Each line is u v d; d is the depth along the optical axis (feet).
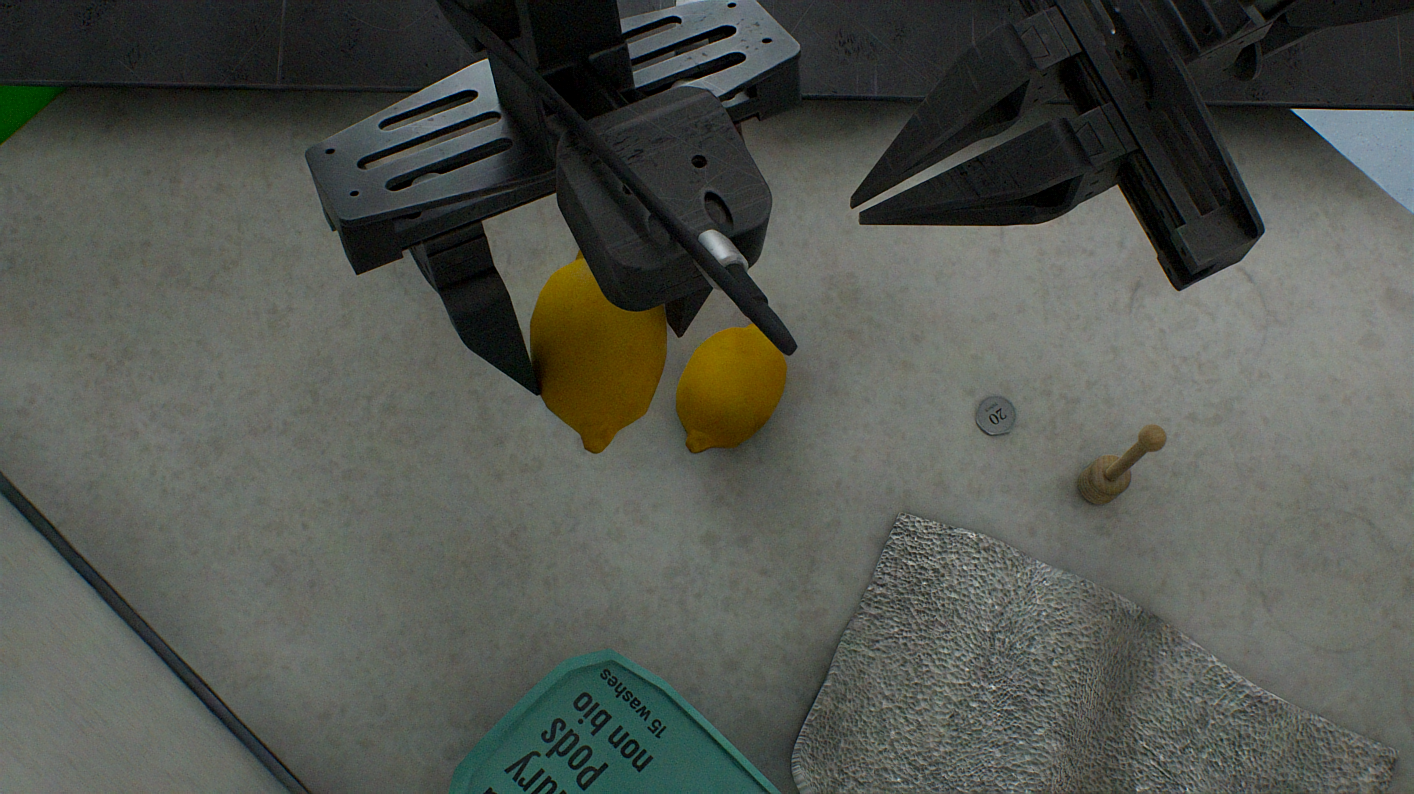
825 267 3.025
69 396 2.953
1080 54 2.068
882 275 3.024
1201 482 2.954
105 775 1.889
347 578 2.895
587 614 2.889
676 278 1.555
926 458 2.955
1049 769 2.745
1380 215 3.063
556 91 1.664
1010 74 2.034
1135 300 3.022
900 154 2.076
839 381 2.982
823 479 2.944
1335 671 2.889
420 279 3.008
